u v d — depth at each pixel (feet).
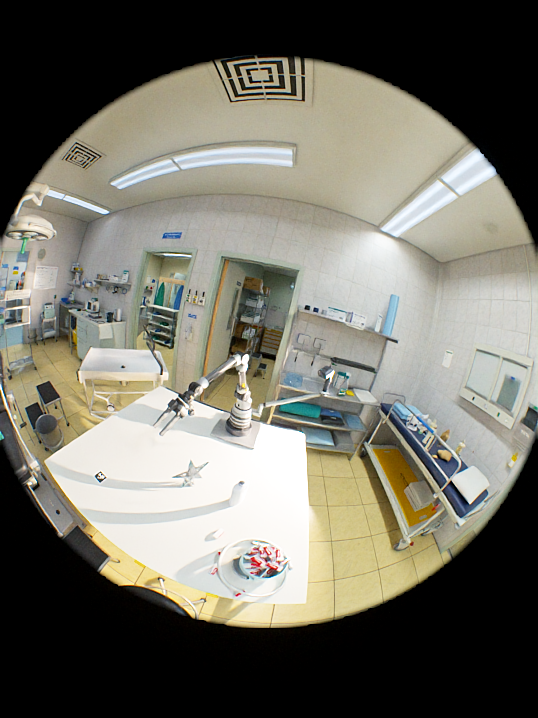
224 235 6.480
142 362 5.564
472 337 3.418
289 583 0.604
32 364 3.414
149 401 3.637
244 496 2.073
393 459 4.953
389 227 5.021
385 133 1.237
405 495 3.000
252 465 2.805
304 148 2.806
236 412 3.495
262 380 12.982
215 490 2.049
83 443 1.548
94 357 4.388
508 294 1.479
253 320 11.739
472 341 3.401
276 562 0.777
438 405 4.588
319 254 6.210
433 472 2.224
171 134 2.047
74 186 2.237
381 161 2.242
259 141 2.758
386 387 6.684
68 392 4.240
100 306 7.864
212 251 6.646
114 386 6.544
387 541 1.871
